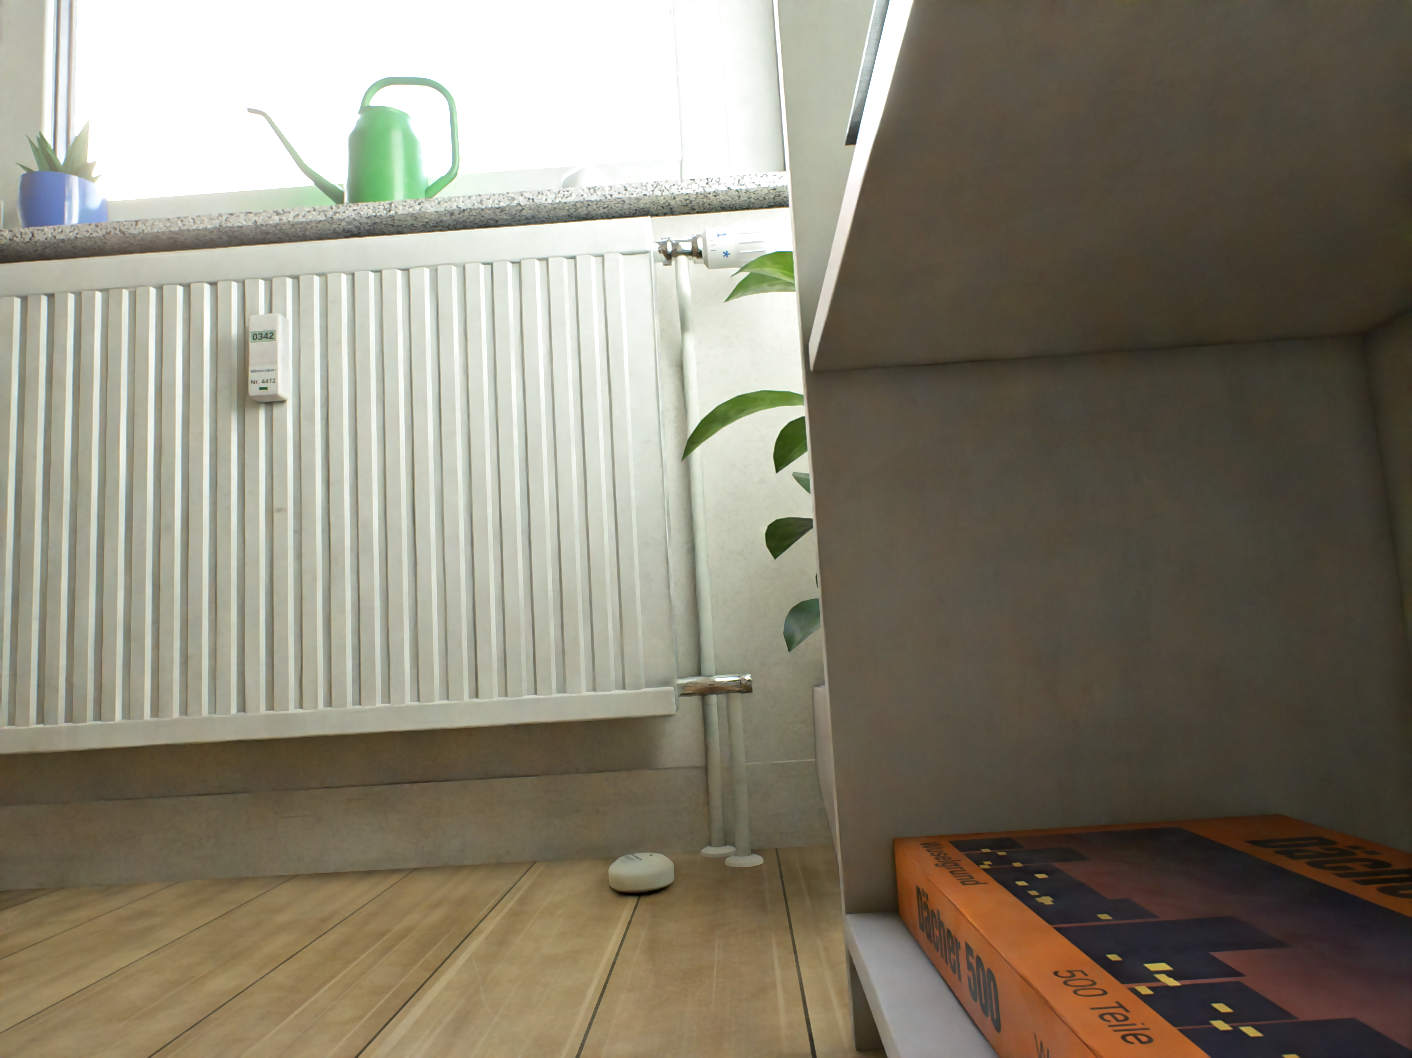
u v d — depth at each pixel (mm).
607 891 959
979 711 578
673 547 1171
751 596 1160
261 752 1157
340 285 1112
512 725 1151
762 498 1174
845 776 576
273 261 1118
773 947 754
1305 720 571
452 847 1124
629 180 1348
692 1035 594
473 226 1240
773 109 1374
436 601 1067
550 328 1099
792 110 630
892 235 404
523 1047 592
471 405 1089
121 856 1136
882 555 592
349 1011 671
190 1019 674
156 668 1069
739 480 1178
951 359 596
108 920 965
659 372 1106
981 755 575
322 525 1082
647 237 1106
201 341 1110
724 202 1216
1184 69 294
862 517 595
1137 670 578
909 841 536
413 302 1107
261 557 1077
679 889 950
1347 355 597
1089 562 587
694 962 730
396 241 1115
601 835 1120
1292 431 592
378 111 1238
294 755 1156
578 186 1230
